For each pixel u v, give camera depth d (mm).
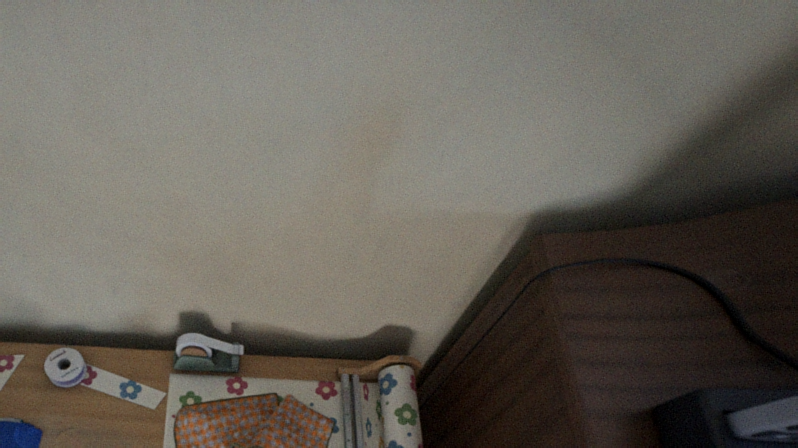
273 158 590
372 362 924
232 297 830
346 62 494
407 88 514
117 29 480
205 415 835
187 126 557
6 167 615
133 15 470
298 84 512
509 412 691
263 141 570
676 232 626
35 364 898
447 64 499
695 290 595
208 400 883
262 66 498
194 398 883
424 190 623
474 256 724
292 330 911
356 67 497
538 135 563
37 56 505
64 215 682
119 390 883
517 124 551
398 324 883
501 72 509
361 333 912
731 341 569
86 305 866
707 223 629
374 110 533
